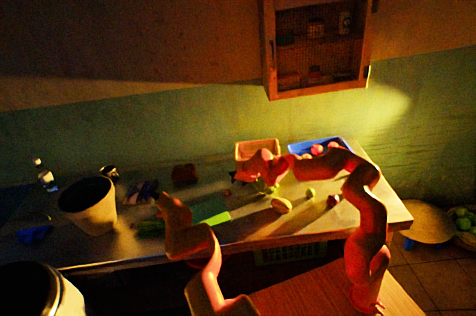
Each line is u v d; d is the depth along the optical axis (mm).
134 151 1918
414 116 1932
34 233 1544
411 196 2328
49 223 1614
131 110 1763
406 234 2056
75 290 1256
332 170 1026
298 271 1840
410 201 2220
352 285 1316
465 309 1830
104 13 1476
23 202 1780
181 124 1836
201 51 1607
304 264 1873
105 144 1875
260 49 1624
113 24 1505
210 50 1607
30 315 1047
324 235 1383
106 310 1783
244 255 1971
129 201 1677
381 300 1262
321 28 1393
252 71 1687
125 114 1774
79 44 1545
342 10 1472
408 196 2325
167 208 887
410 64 1738
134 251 1401
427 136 2027
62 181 1903
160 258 1384
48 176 1785
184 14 1504
